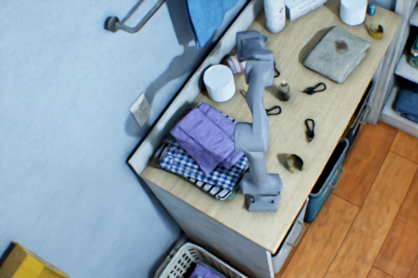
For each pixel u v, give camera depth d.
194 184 1.443
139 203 1.664
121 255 1.721
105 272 1.662
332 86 1.534
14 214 1.072
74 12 0.960
